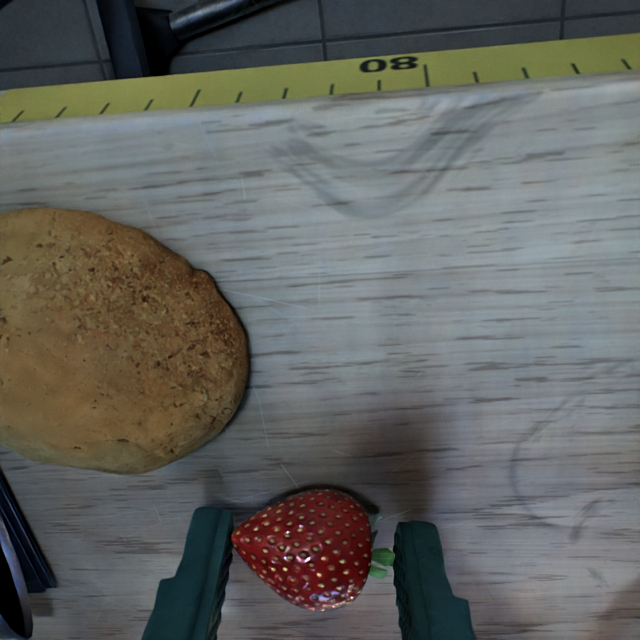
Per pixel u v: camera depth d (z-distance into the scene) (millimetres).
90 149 172
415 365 201
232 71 185
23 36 1048
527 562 243
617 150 164
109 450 188
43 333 170
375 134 166
